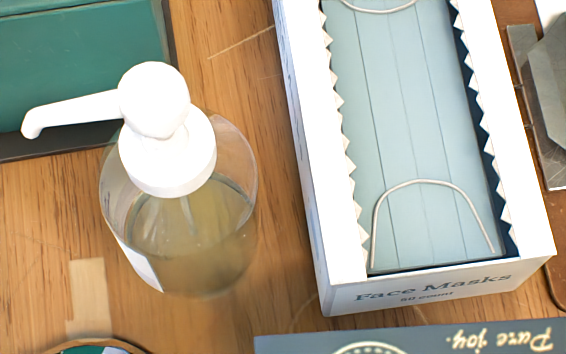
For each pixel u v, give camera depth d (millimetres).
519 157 396
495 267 385
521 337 243
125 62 418
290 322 436
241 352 430
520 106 475
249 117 476
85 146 463
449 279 395
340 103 405
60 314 436
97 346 395
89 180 462
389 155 410
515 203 388
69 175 463
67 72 417
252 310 438
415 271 378
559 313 439
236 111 477
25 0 363
